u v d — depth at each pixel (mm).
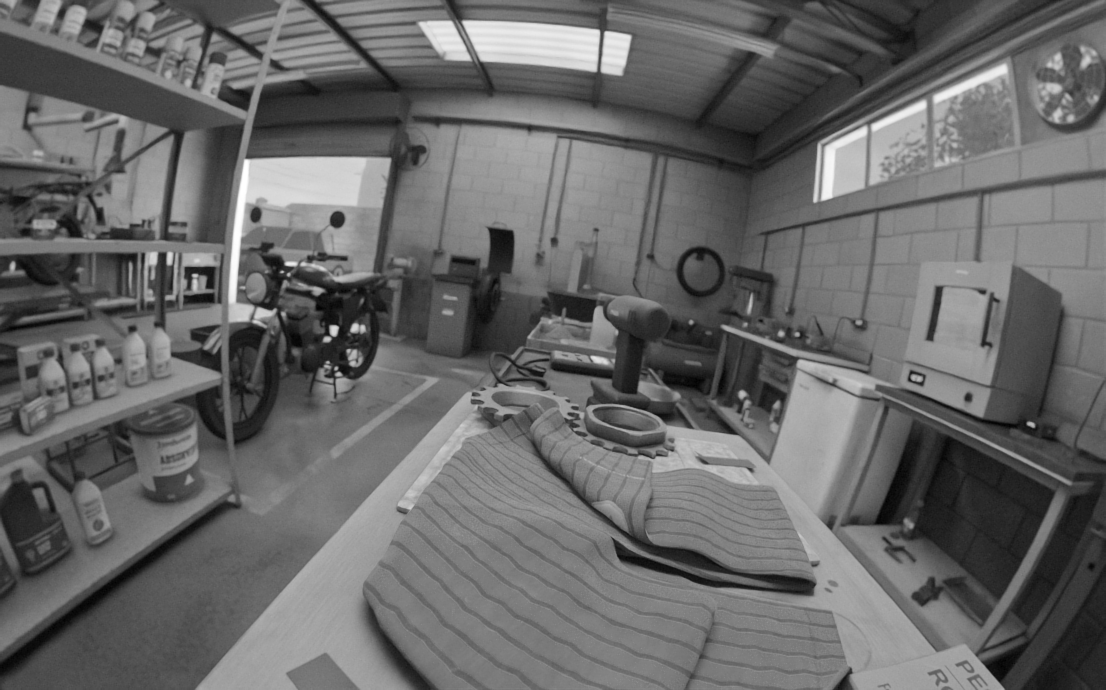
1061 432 773
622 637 169
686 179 4598
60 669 340
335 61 3803
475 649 149
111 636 529
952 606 871
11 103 1345
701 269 4778
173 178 1093
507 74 4067
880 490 1613
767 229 4004
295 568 1094
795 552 245
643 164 4606
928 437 1554
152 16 550
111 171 813
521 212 4814
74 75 435
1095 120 522
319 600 167
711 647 171
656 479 343
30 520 482
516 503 271
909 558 1213
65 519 695
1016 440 724
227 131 4821
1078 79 538
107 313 3363
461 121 4621
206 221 5047
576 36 3235
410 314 5123
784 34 2292
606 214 4747
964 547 1129
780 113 3622
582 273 4891
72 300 1735
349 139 4687
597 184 4690
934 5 1262
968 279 1033
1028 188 955
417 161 4767
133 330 880
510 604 179
